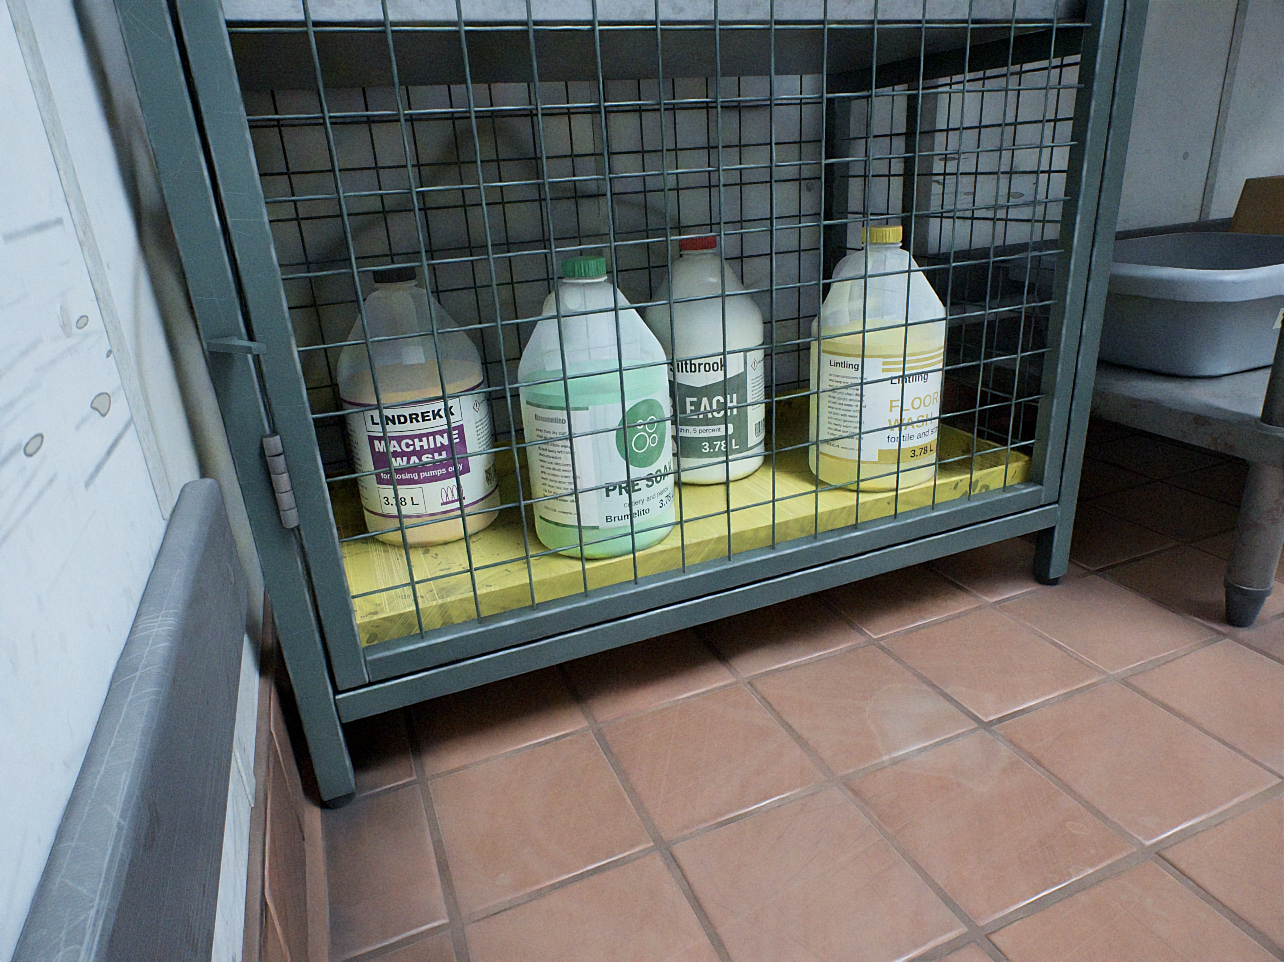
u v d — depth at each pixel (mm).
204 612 390
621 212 1129
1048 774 682
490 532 932
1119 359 1027
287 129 948
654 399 807
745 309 967
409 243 1037
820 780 690
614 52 774
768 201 1208
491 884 610
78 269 381
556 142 1066
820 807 660
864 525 831
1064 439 887
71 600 286
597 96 1065
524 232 1087
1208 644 839
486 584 814
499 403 1149
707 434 990
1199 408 856
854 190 1257
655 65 897
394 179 1007
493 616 706
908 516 844
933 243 1344
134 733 271
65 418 319
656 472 833
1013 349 1149
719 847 628
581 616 722
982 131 1311
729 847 628
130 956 212
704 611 773
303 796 685
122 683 299
